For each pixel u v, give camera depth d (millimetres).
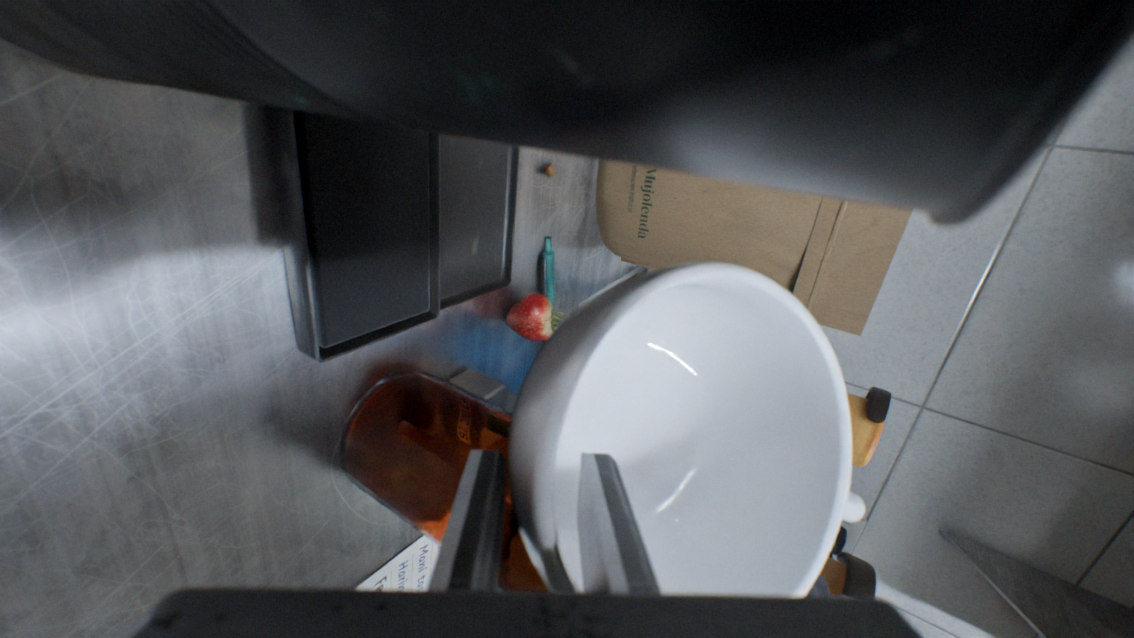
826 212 318
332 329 211
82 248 146
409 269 238
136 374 167
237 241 181
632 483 160
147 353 168
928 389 581
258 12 51
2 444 144
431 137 227
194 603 57
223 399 195
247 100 96
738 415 165
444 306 276
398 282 234
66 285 145
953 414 574
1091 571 547
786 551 139
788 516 145
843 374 627
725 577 142
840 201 312
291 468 232
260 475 219
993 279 519
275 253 194
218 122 165
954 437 581
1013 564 571
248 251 185
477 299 313
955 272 535
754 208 337
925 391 583
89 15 75
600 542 88
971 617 629
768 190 329
